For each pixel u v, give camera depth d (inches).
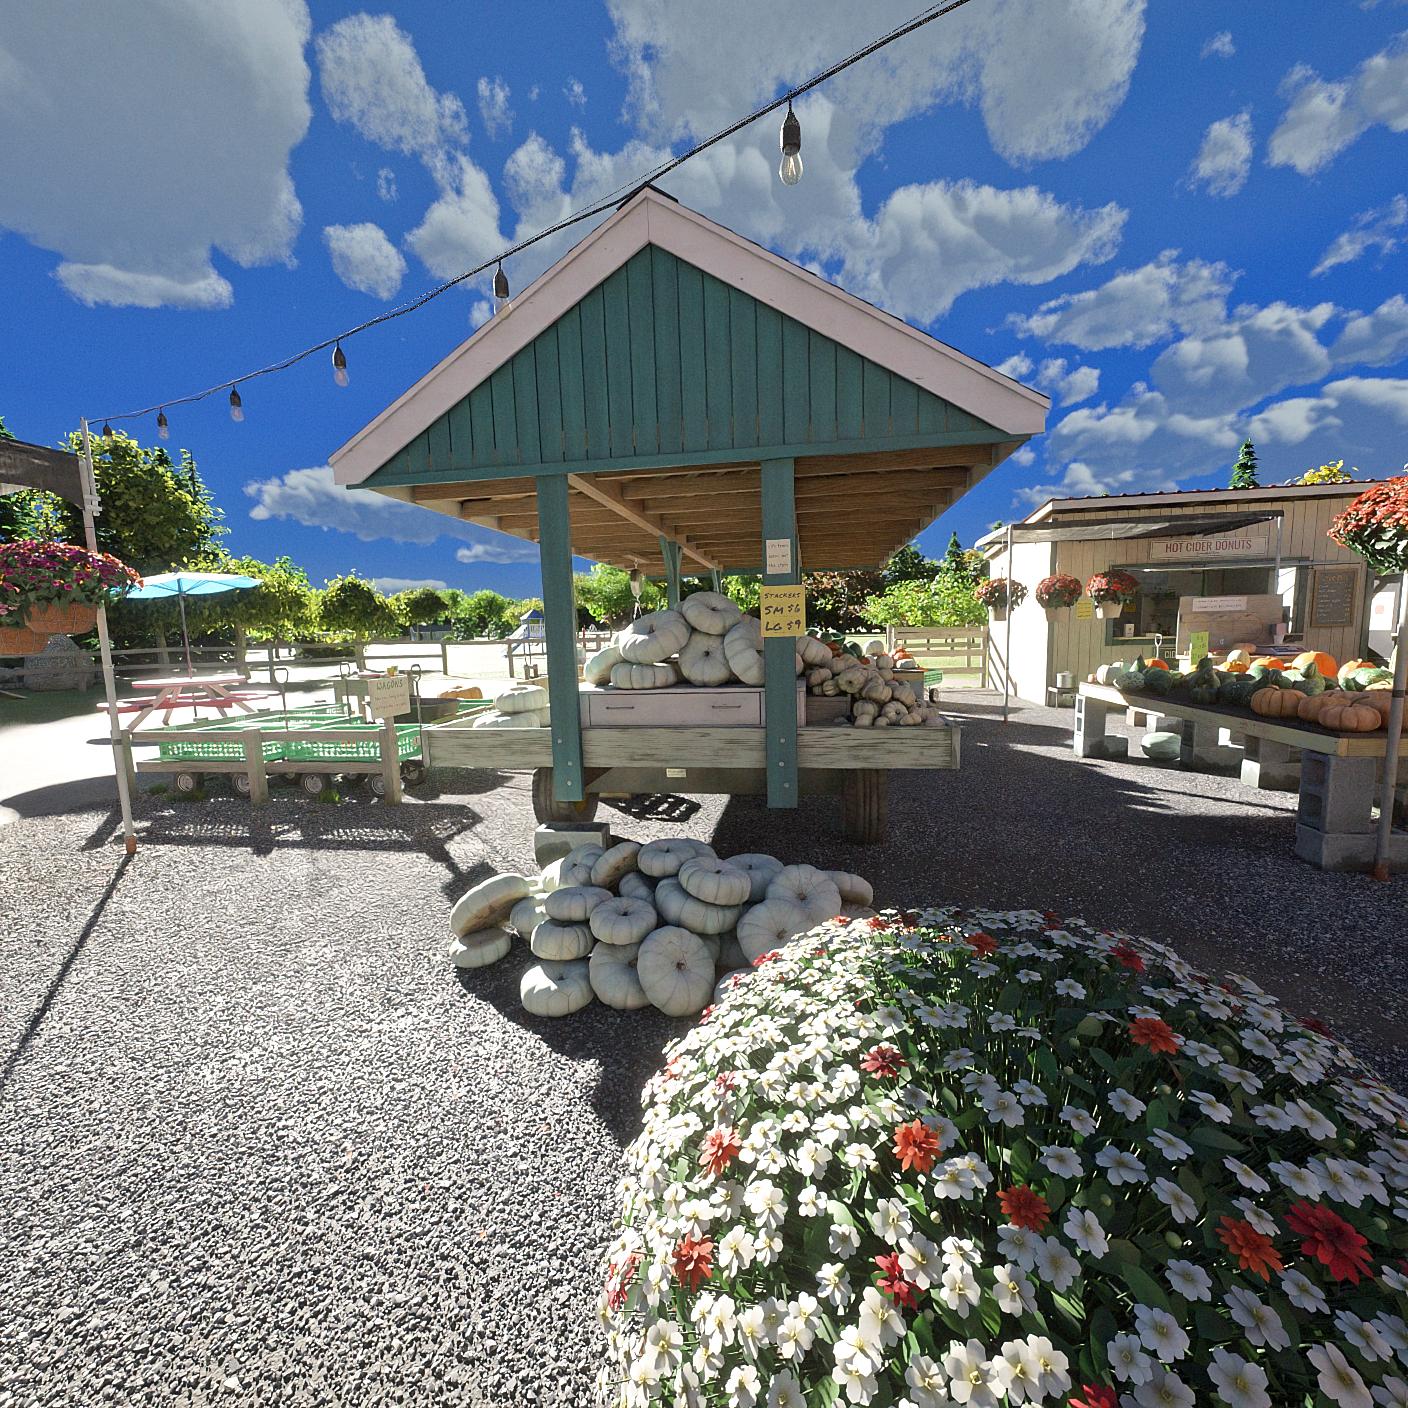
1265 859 133.13
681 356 103.85
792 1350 19.77
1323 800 125.29
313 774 206.91
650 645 113.15
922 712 112.89
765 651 108.15
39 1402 43.42
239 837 169.70
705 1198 26.18
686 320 103.03
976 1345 18.33
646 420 106.01
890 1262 21.10
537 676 508.77
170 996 93.10
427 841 161.11
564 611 112.88
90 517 150.81
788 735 109.32
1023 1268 19.76
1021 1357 17.99
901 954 45.08
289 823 181.15
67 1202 59.09
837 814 174.63
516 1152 63.14
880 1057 26.45
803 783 150.28
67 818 193.78
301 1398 43.20
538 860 142.53
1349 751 122.33
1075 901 116.11
